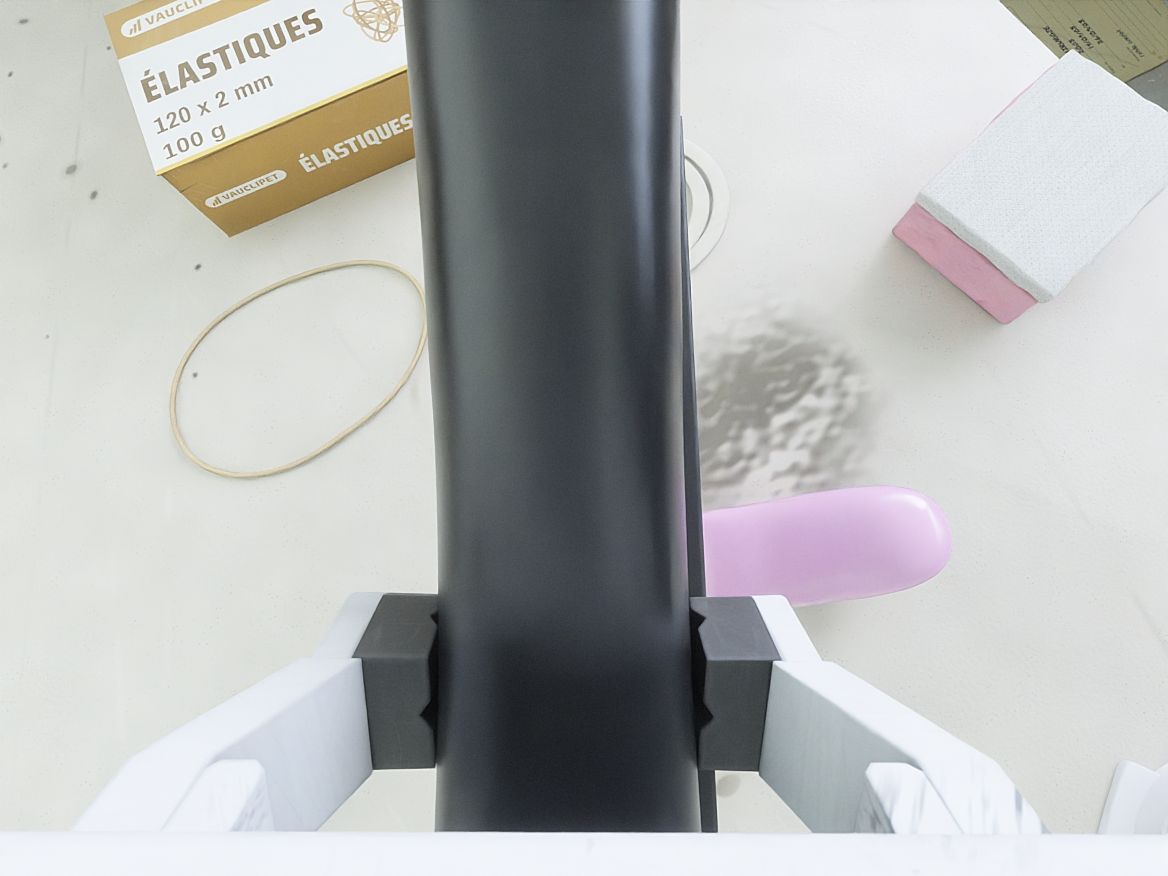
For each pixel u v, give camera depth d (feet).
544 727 0.238
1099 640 0.773
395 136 0.926
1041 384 0.849
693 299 0.905
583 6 0.196
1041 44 0.977
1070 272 0.776
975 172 0.813
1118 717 0.753
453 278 0.225
